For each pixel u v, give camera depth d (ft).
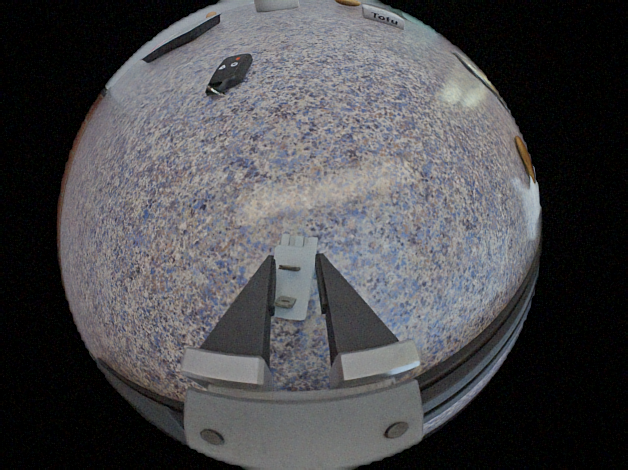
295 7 0.714
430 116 0.452
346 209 0.424
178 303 0.417
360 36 0.552
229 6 0.867
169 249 0.441
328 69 0.503
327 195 0.432
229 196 0.449
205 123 0.496
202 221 0.444
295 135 0.462
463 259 0.382
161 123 0.524
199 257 0.431
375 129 0.452
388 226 0.412
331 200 0.430
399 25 0.558
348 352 0.181
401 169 0.430
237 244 0.429
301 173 0.444
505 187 0.395
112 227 0.475
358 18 0.624
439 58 0.526
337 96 0.478
